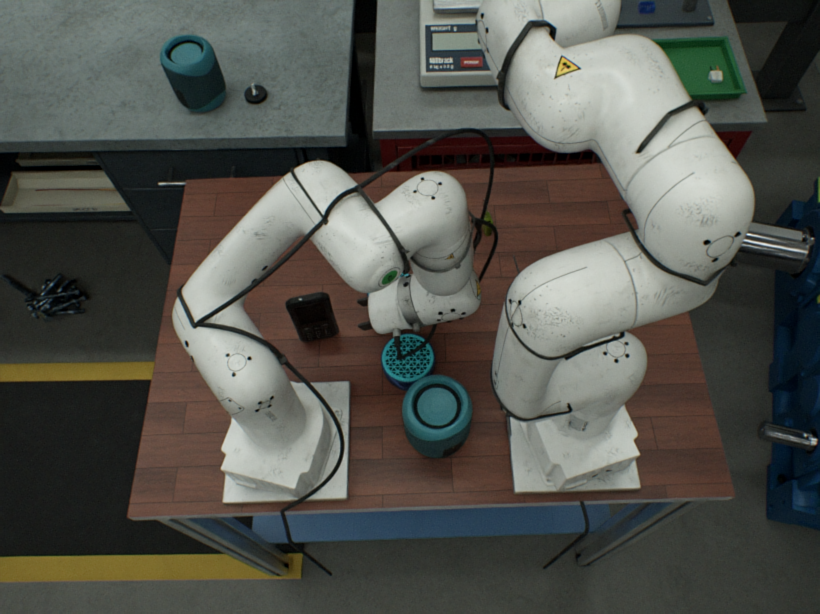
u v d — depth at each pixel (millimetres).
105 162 1334
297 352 1039
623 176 498
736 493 1763
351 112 2054
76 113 1250
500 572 1684
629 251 528
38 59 1323
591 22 557
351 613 1648
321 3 1383
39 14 1387
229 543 1211
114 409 1910
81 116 1247
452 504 922
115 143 1227
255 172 1362
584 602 1647
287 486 852
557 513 1523
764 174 2264
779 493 1686
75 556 1721
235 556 1357
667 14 1324
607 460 857
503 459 950
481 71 1218
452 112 1228
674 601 1643
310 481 903
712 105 1219
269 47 1323
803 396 1652
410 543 1723
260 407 725
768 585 1655
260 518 1535
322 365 1027
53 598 1684
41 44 1343
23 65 1316
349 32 1339
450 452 921
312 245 1134
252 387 705
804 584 1655
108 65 1310
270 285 1098
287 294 1089
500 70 559
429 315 909
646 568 1680
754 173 2268
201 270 744
